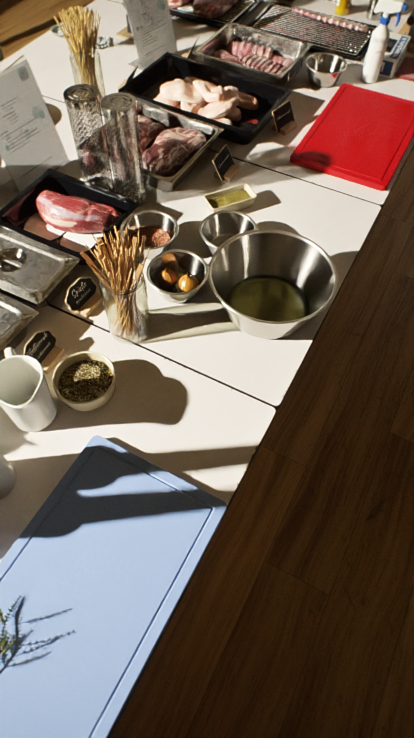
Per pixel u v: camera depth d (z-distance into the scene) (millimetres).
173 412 1133
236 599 1602
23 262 1302
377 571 1653
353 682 1481
